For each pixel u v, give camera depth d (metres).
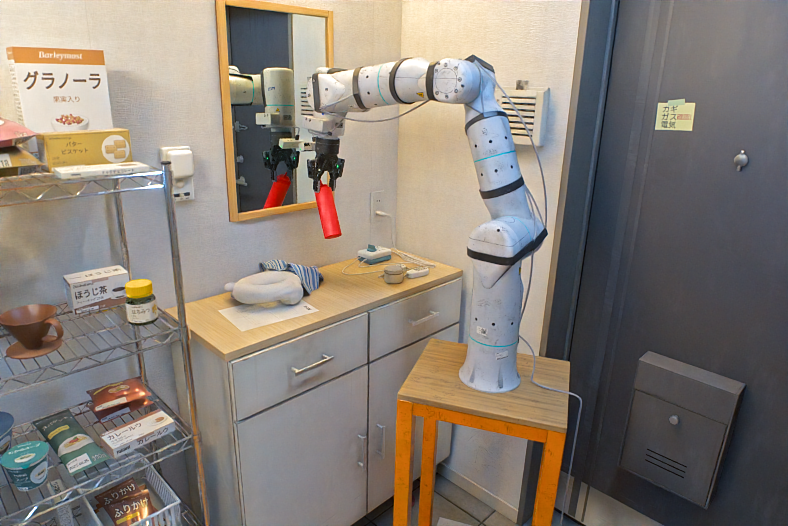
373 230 2.073
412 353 1.811
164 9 1.339
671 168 1.523
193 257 1.564
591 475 1.926
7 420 1.185
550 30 1.534
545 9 1.531
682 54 1.441
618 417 1.804
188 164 1.432
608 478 1.879
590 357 1.834
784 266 1.374
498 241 1.200
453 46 1.783
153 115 1.385
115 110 1.316
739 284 1.459
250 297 1.505
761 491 1.524
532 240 1.261
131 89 1.331
